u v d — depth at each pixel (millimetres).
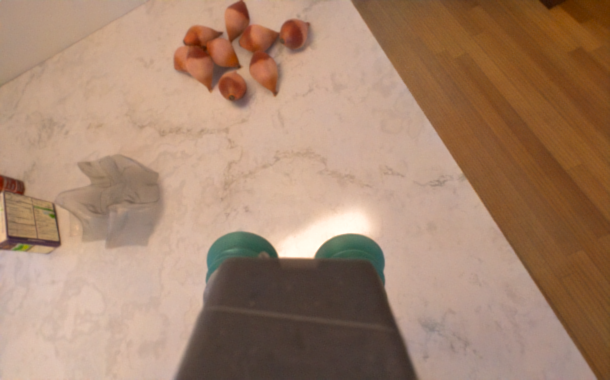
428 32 1350
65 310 429
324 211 372
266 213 392
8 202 432
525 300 290
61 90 593
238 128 447
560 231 984
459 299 305
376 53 424
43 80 621
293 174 399
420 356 299
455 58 1275
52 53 634
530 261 980
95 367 389
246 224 395
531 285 293
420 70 1302
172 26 563
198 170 443
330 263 58
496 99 1174
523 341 281
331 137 401
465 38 1292
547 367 271
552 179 1037
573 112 1085
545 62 1168
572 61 1142
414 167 359
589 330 888
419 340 303
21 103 616
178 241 414
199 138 461
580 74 1120
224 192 419
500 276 302
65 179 512
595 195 989
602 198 981
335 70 433
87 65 596
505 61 1212
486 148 1127
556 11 1221
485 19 1294
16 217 430
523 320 286
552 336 276
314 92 431
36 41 604
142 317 393
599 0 1188
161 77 527
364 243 129
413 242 333
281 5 504
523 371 274
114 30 609
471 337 293
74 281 440
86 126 540
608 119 1048
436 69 1283
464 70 1247
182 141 469
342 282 53
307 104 428
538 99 1132
